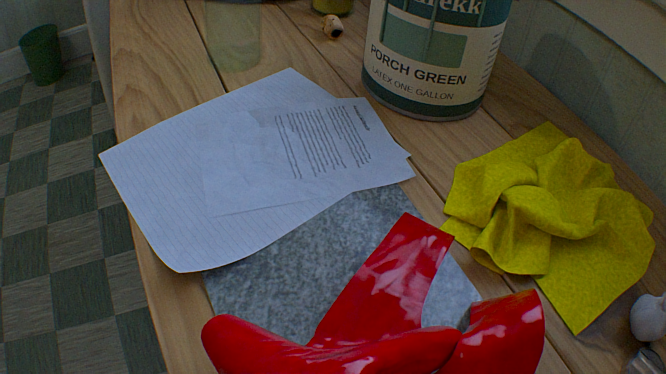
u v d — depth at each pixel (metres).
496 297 0.338
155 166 0.434
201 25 0.664
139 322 1.165
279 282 0.353
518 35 0.666
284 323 0.327
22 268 1.214
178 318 0.321
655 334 0.293
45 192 1.470
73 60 2.160
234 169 0.438
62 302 1.160
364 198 0.426
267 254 0.372
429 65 0.470
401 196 0.432
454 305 0.347
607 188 0.417
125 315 1.173
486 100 0.570
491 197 0.405
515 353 0.257
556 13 0.577
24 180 1.499
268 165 0.445
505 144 0.503
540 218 0.376
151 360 1.084
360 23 0.698
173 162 0.439
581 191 0.434
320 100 0.530
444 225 0.411
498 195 0.404
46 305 1.138
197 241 0.373
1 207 1.383
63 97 1.909
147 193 0.409
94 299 1.192
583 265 0.381
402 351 0.227
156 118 0.492
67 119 1.790
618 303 0.349
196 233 0.379
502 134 0.520
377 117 0.516
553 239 0.404
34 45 1.764
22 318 1.082
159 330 0.311
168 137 0.466
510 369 0.258
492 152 0.492
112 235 1.376
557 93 0.626
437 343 0.254
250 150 0.458
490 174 0.430
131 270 1.290
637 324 0.305
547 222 0.375
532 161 0.487
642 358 0.279
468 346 0.262
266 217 0.400
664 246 0.403
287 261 0.369
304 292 0.348
